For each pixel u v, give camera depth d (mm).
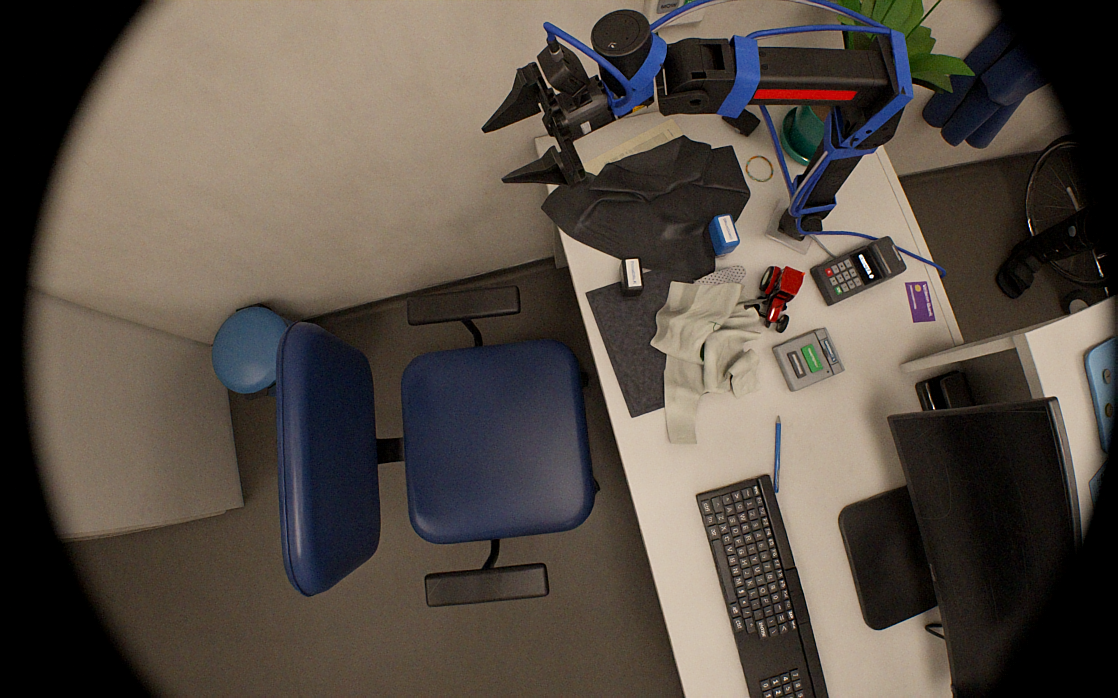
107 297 1073
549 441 1126
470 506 1099
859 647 794
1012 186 1780
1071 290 1694
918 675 780
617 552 1527
